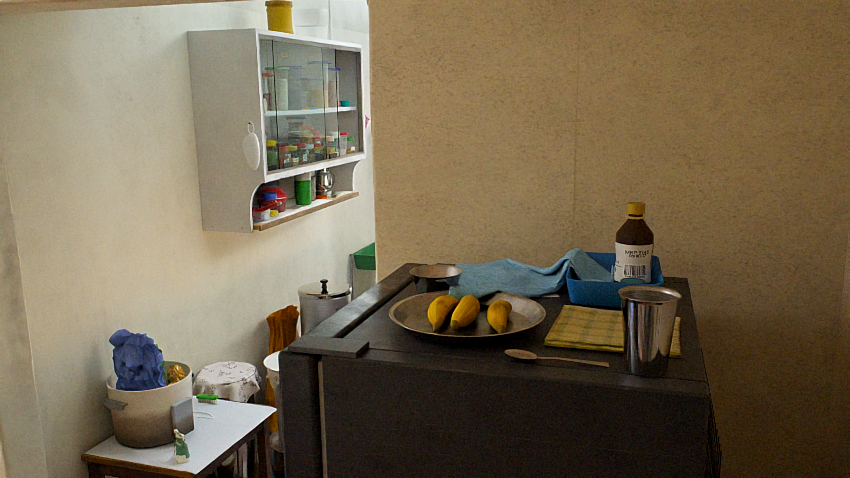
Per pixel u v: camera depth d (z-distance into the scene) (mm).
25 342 2058
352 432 953
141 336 2418
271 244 3600
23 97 2141
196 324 3026
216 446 2447
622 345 940
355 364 931
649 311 830
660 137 1331
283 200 3285
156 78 2708
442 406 906
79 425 2421
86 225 2405
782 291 1322
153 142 2709
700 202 1333
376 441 945
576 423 857
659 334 838
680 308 1124
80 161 2366
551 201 1414
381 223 1531
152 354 2424
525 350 950
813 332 1321
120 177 2549
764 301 1335
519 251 1453
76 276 2375
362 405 940
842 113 1236
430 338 977
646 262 1178
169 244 2829
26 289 2186
